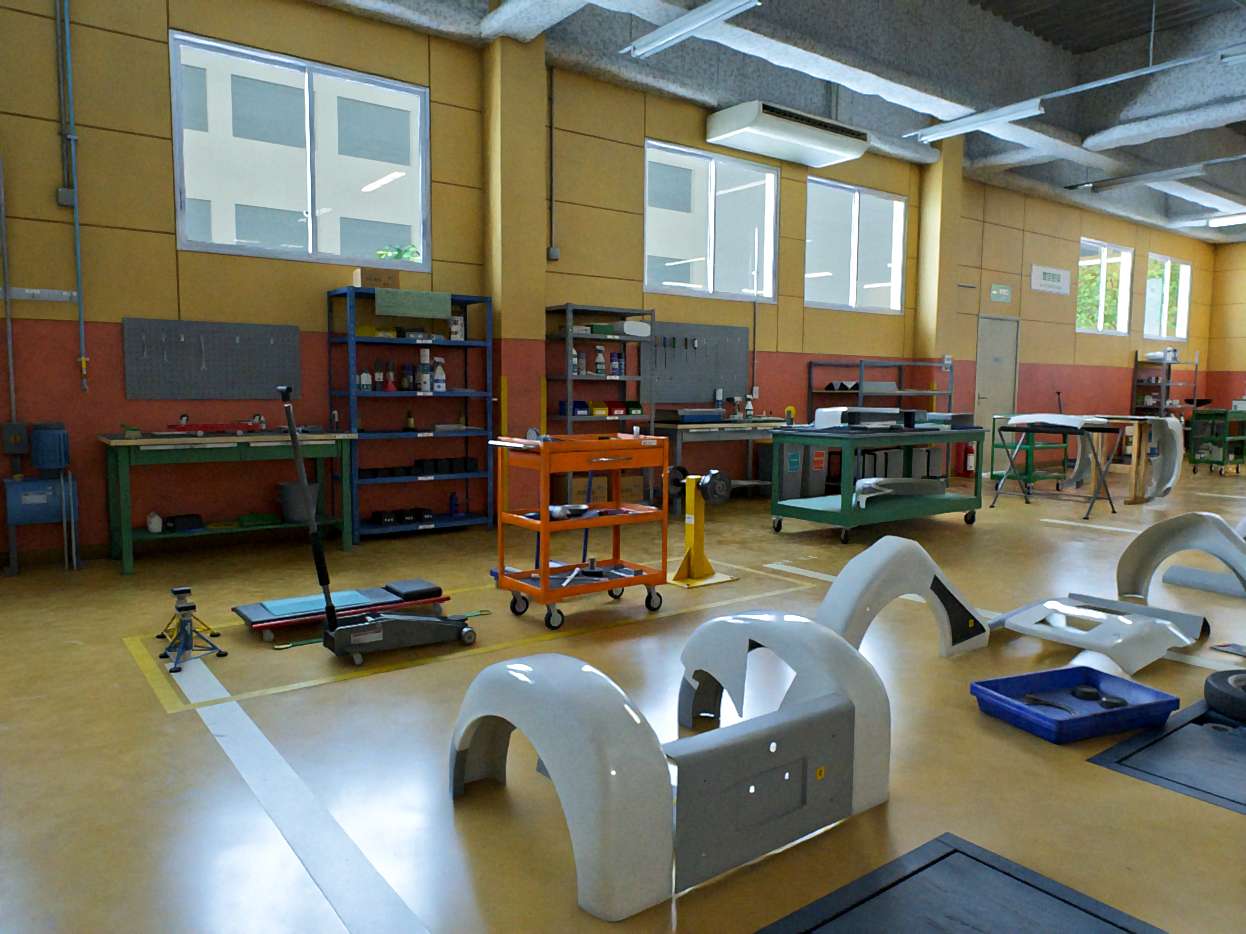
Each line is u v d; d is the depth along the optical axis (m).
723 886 1.957
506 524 7.004
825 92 9.123
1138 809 2.333
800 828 2.157
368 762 2.588
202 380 5.839
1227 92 8.512
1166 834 2.202
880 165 9.939
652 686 3.266
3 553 5.266
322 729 2.834
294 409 6.231
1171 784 2.481
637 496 7.668
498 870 2.015
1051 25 8.860
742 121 7.883
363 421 6.541
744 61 8.400
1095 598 4.322
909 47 7.810
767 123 7.877
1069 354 12.878
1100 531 6.962
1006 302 11.743
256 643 3.773
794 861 2.063
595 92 7.557
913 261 10.445
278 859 2.055
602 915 1.826
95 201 5.413
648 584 4.301
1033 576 5.254
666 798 1.881
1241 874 2.022
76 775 2.488
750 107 7.796
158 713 2.962
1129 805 2.355
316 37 6.129
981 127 8.396
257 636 3.878
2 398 5.205
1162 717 2.916
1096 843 2.156
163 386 5.702
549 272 7.423
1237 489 10.053
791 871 2.020
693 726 2.883
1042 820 2.269
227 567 5.341
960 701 3.133
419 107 6.645
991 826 2.236
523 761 2.603
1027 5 8.332
